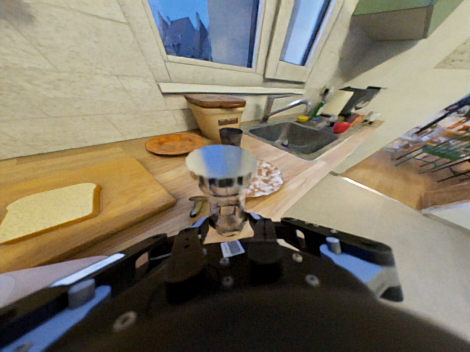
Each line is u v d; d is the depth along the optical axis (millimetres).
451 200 1202
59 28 212
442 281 851
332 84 977
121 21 241
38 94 246
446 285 835
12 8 182
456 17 660
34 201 180
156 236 73
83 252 163
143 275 59
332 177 1688
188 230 82
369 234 1075
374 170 1940
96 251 165
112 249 168
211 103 319
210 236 193
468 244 1090
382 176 1825
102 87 288
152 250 69
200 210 227
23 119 257
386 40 810
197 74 390
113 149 355
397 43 816
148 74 318
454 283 848
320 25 527
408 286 811
